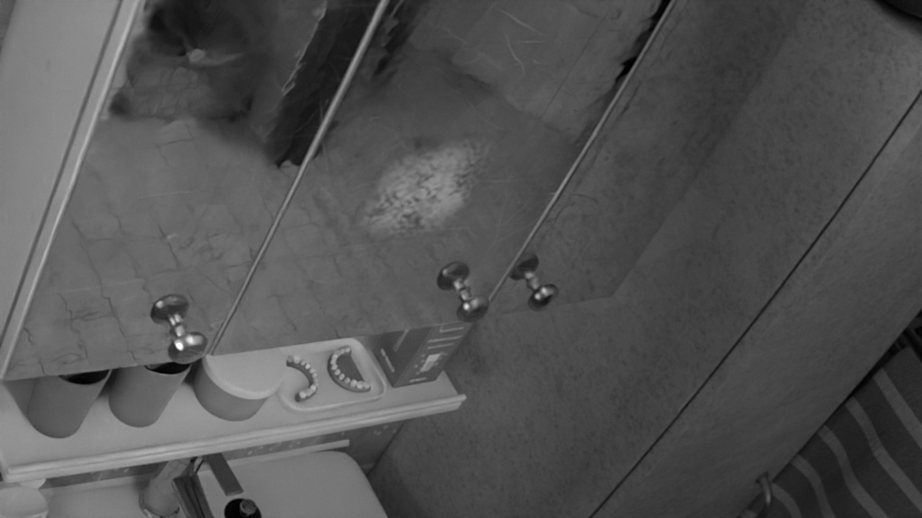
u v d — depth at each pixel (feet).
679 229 4.632
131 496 5.538
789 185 4.181
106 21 3.210
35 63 3.583
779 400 4.791
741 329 4.361
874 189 3.871
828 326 4.481
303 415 4.989
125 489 5.557
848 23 3.949
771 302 4.248
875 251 4.203
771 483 6.471
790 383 4.714
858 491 5.938
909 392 5.751
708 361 4.494
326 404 5.043
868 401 5.967
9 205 3.764
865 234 4.070
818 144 4.070
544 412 5.261
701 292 4.533
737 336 4.376
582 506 5.045
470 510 5.657
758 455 5.147
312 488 5.790
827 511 6.119
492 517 5.527
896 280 4.474
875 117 3.860
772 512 6.515
